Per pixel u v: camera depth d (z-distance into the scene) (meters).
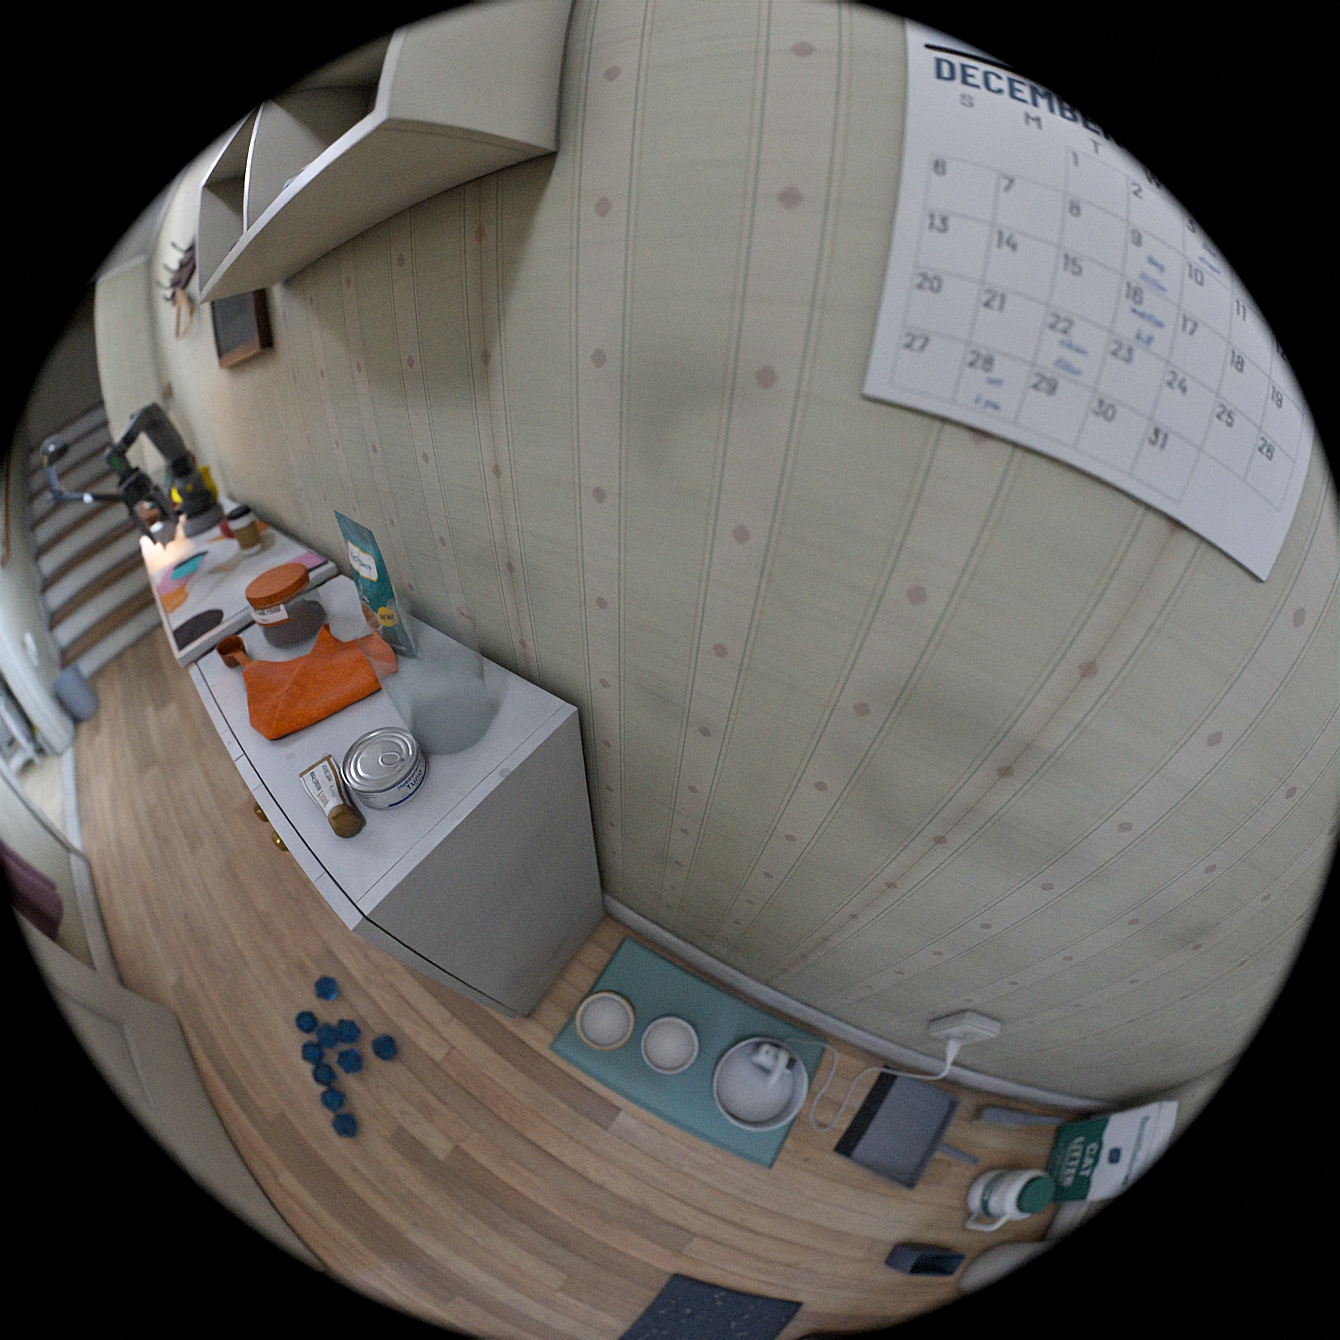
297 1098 0.565
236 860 0.975
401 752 0.420
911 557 0.257
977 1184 0.473
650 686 0.463
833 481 0.257
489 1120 0.650
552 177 0.207
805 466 0.261
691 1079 0.760
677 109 0.149
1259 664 0.139
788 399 0.241
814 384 0.228
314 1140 0.501
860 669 0.322
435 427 0.411
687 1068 0.748
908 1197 0.505
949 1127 0.622
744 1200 0.551
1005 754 0.289
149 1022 0.448
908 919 0.461
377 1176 0.486
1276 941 0.147
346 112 0.166
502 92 0.130
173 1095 0.339
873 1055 0.787
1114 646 0.206
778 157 0.153
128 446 0.498
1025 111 0.065
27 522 0.966
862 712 0.342
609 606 0.428
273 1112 0.512
